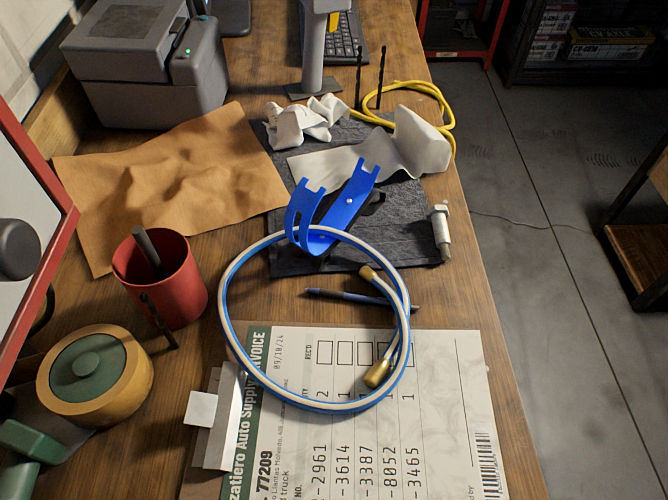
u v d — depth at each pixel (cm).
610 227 172.7
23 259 20.3
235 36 95.6
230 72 87.5
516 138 219.0
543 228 182.9
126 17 69.1
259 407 46.8
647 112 233.1
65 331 52.5
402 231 62.0
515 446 45.0
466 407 47.0
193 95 69.0
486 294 56.2
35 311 25.2
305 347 51.1
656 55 249.4
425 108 80.7
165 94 69.1
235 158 71.4
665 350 149.9
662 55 233.9
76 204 63.4
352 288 56.6
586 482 124.9
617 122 227.6
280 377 48.8
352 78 86.5
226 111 73.3
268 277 57.5
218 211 63.8
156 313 44.8
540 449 130.1
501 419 46.7
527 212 188.4
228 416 45.4
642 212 189.0
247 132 75.0
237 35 95.5
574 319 156.8
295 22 100.5
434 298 55.8
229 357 50.4
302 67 80.3
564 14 224.8
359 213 59.6
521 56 230.3
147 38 65.2
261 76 86.7
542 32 231.8
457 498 41.7
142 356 46.3
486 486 42.4
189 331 52.6
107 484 42.6
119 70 66.2
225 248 60.4
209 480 42.6
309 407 45.8
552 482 124.8
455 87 246.1
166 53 66.6
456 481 42.6
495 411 47.2
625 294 163.5
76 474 43.1
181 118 72.6
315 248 57.4
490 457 44.0
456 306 55.1
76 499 41.8
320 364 49.8
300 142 72.0
